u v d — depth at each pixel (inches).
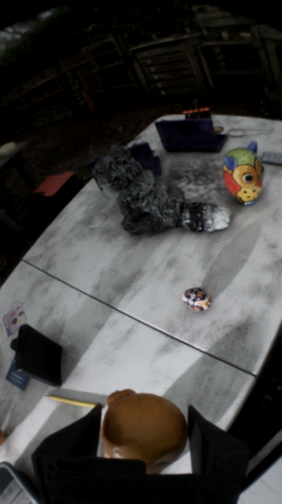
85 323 23.28
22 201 83.35
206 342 18.51
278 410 37.14
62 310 25.09
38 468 4.49
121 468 4.32
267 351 16.50
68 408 19.51
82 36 137.67
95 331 22.45
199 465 5.61
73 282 26.49
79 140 129.40
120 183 22.29
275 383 39.74
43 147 149.62
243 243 21.60
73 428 5.84
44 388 21.26
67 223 32.57
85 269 26.81
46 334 24.30
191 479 3.94
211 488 3.92
